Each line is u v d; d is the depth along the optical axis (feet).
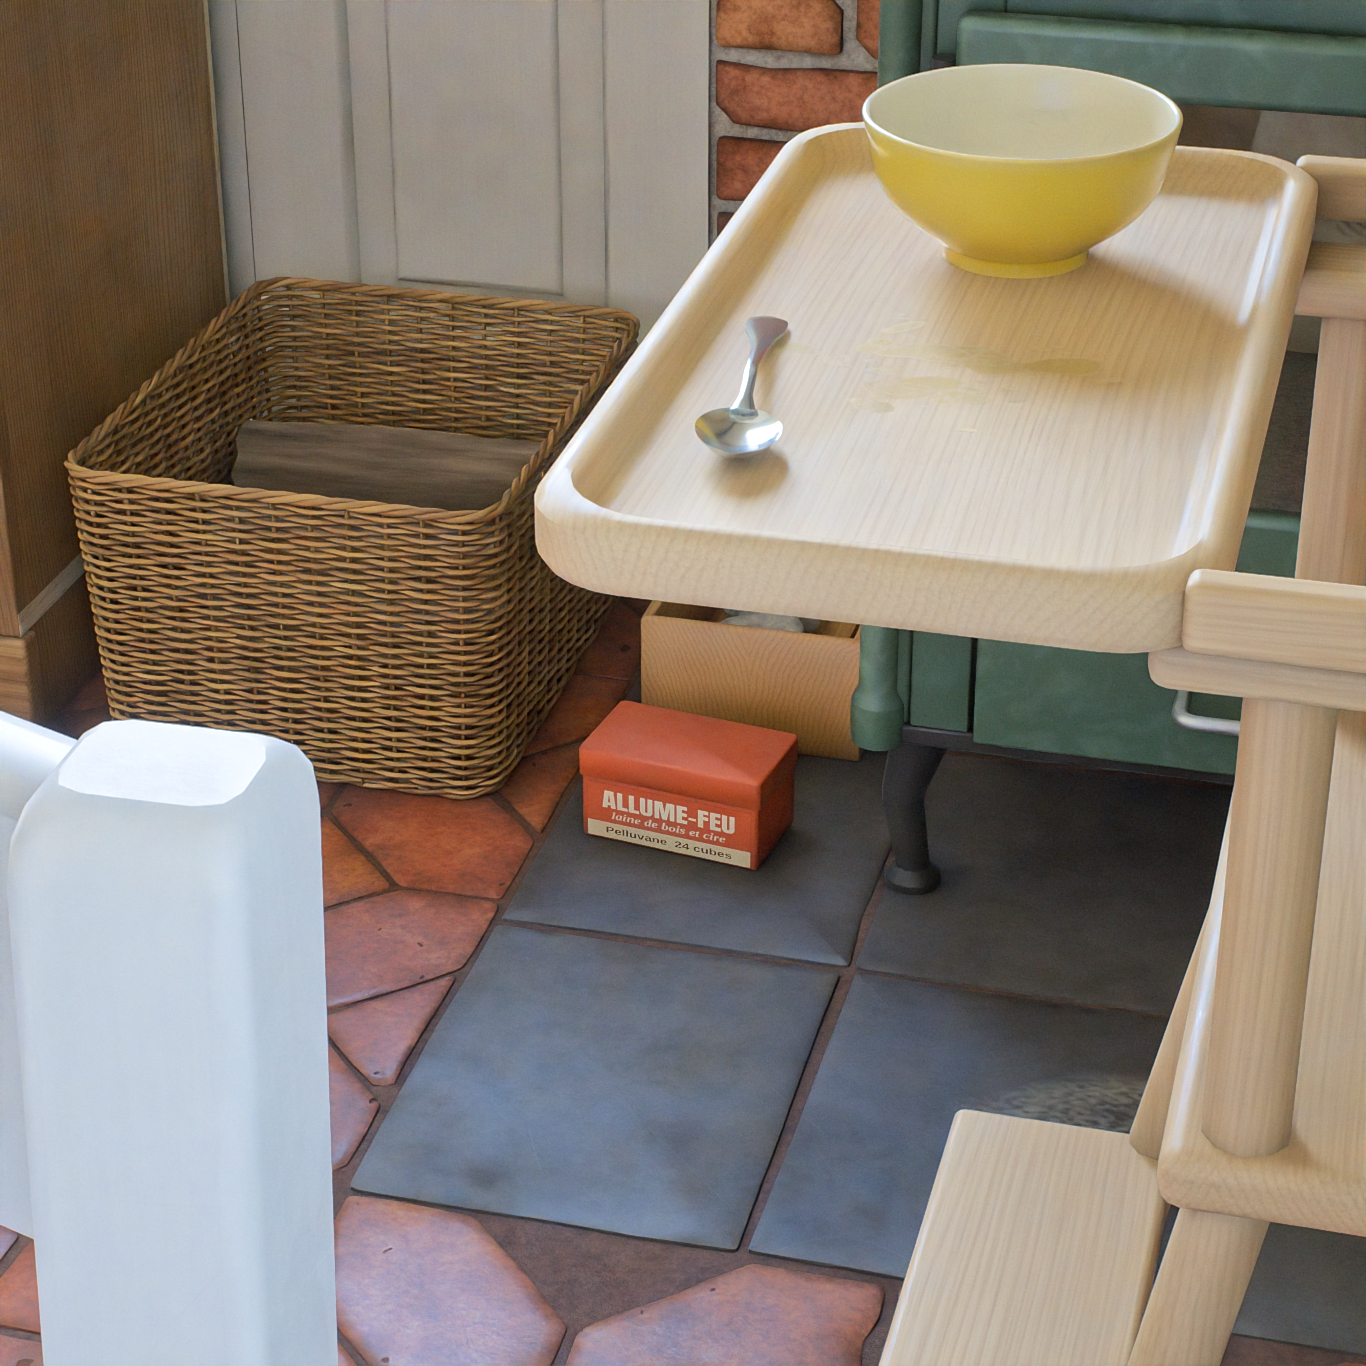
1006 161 3.348
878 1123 6.263
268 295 8.327
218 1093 1.324
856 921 6.945
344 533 7.093
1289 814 2.888
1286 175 3.712
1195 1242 3.131
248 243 8.544
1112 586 2.735
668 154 8.107
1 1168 1.432
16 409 7.345
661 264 8.257
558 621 7.799
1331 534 3.806
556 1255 5.906
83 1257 1.375
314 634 7.277
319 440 8.010
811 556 2.794
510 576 7.224
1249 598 2.709
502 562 7.139
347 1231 5.958
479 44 8.111
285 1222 1.391
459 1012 6.614
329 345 8.382
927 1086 6.376
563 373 8.231
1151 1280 4.222
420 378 8.337
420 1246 5.919
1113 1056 6.470
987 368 3.270
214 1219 1.350
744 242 3.522
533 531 7.334
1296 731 2.846
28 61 7.193
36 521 7.524
